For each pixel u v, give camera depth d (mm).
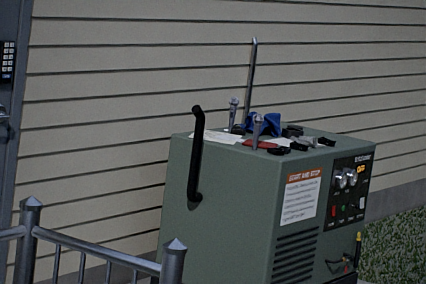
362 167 5847
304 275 5552
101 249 2547
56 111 4936
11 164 4736
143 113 5472
